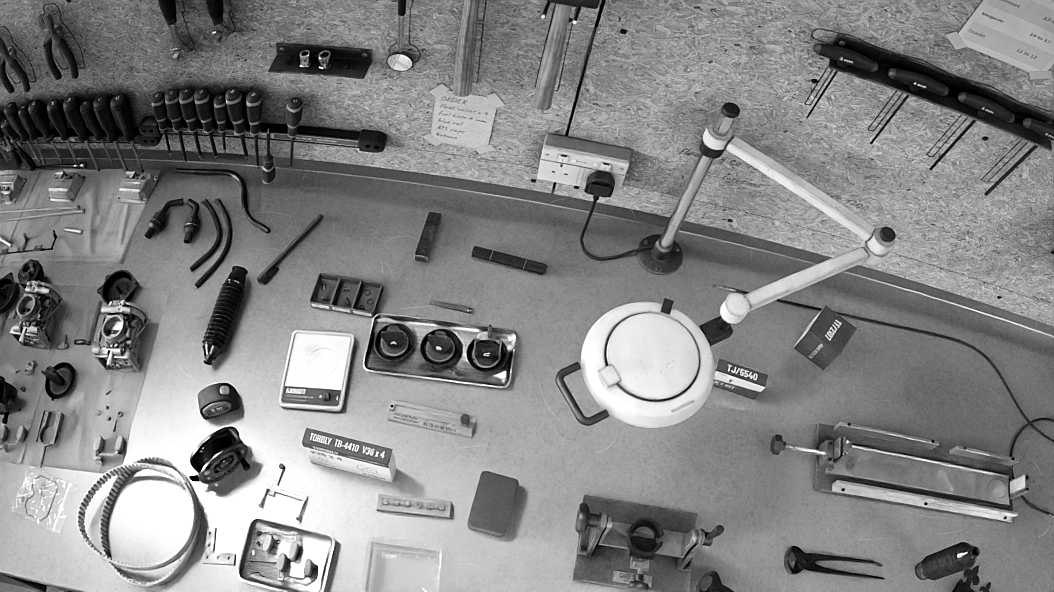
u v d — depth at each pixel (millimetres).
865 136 1282
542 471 1466
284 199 1417
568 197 1545
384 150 1371
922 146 1286
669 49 1125
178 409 1293
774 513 1573
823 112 1237
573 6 1040
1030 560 1717
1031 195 1362
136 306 1229
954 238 1531
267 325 1368
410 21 1054
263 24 1017
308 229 1412
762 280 1666
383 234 1463
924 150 1295
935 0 969
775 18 1046
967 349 1778
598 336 1208
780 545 1564
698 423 1566
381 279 1447
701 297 1620
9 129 1076
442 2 1020
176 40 984
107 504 1206
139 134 1208
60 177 1242
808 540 1581
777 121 1271
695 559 1513
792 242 1615
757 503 1567
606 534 1406
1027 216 1424
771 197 1478
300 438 1353
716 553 1526
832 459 1575
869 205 1468
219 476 1280
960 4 968
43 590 1782
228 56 1075
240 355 1344
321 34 1060
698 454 1554
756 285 1660
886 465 1636
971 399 1753
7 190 1198
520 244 1537
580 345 1531
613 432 1516
